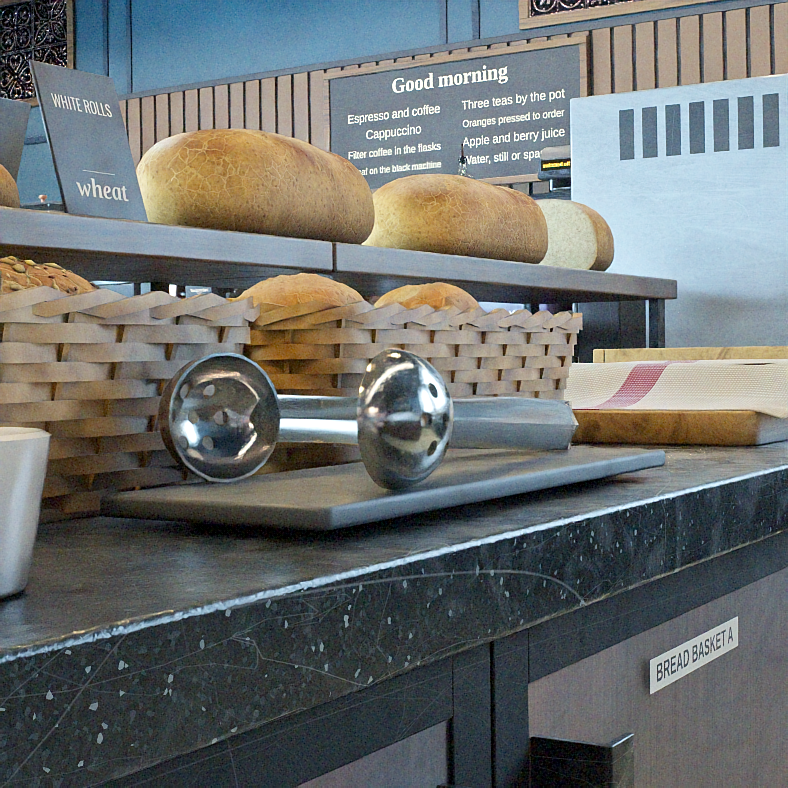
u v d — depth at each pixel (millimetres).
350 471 585
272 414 562
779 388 963
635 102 1940
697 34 4366
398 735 467
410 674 473
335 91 5074
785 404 941
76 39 5797
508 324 794
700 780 716
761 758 801
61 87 900
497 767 525
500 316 784
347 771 445
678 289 1915
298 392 666
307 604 375
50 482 513
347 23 5078
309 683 376
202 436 554
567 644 577
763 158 1846
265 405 563
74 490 526
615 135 1957
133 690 318
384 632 408
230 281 1186
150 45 5582
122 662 315
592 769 539
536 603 490
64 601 344
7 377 491
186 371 524
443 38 4861
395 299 841
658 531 586
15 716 288
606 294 1543
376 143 4987
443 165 4844
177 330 554
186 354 565
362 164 5021
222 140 1071
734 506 668
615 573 548
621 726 629
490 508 545
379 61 4994
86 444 528
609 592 544
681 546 609
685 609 691
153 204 1069
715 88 1878
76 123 902
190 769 378
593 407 983
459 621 445
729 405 953
